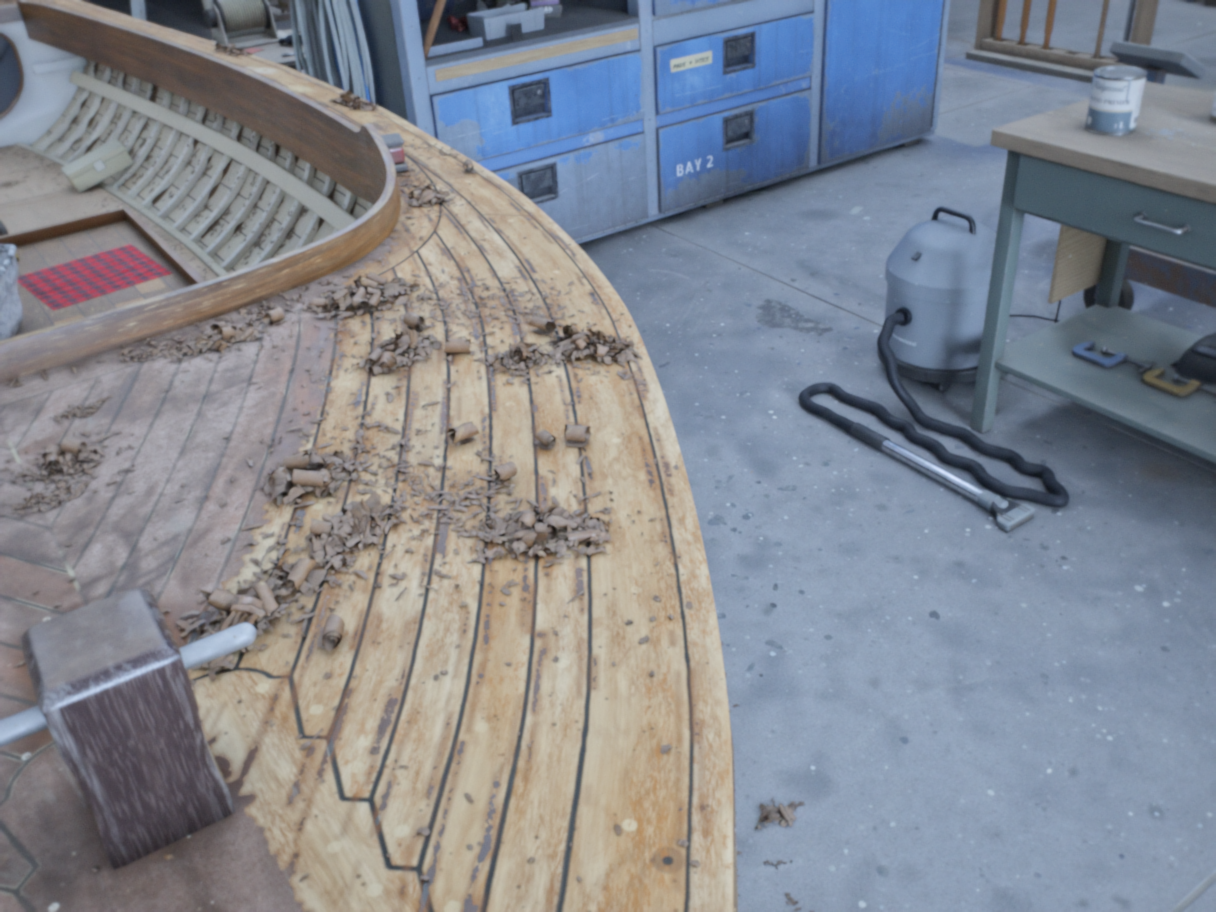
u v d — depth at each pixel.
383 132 2.488
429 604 0.980
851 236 4.264
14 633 0.972
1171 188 2.305
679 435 3.101
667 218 4.540
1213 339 2.790
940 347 3.117
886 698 2.211
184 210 3.543
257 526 1.090
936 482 2.836
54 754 0.845
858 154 4.945
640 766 0.816
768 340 3.563
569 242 1.822
